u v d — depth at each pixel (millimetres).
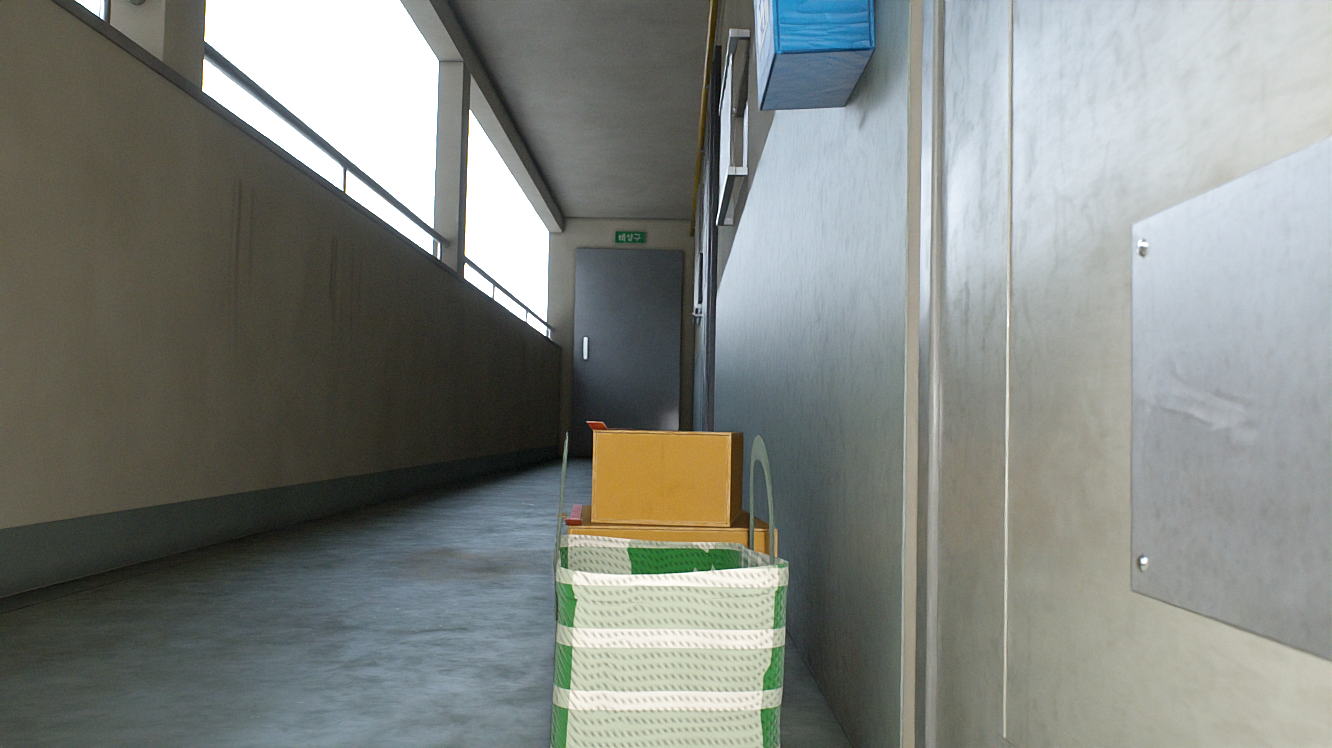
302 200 3465
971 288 725
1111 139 495
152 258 2484
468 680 1407
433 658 1533
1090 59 523
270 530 3225
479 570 2459
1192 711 407
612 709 909
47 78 2057
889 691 955
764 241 2445
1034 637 585
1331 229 322
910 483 898
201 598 1996
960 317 751
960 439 745
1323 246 325
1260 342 359
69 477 2162
